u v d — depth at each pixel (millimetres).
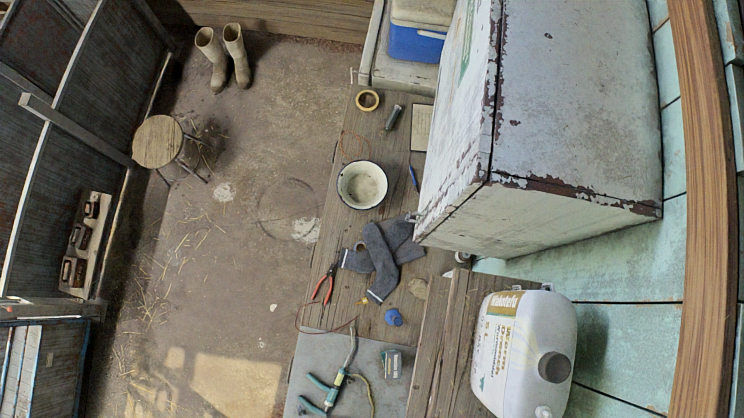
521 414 544
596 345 609
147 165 2076
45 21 2100
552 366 528
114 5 1974
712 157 388
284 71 2681
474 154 539
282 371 2292
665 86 522
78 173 2023
